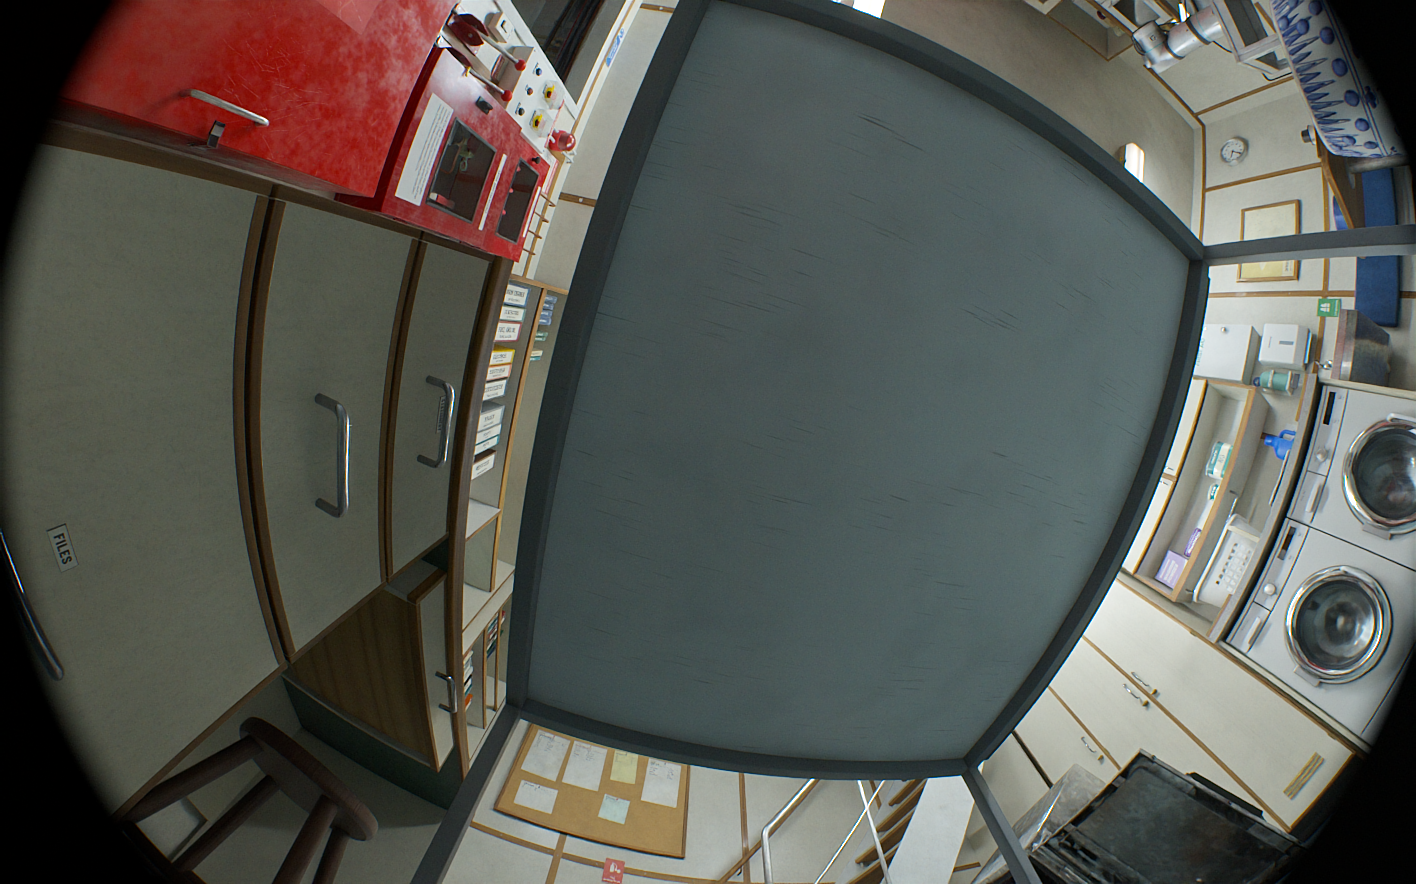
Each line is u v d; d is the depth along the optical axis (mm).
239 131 246
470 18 674
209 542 143
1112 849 449
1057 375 513
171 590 109
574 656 595
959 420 525
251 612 177
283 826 374
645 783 1756
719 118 451
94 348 60
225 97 203
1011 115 435
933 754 666
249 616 175
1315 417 658
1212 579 1028
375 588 347
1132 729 1053
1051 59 1500
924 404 520
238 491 168
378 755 645
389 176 604
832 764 641
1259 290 1155
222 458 153
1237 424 1268
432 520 456
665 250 483
